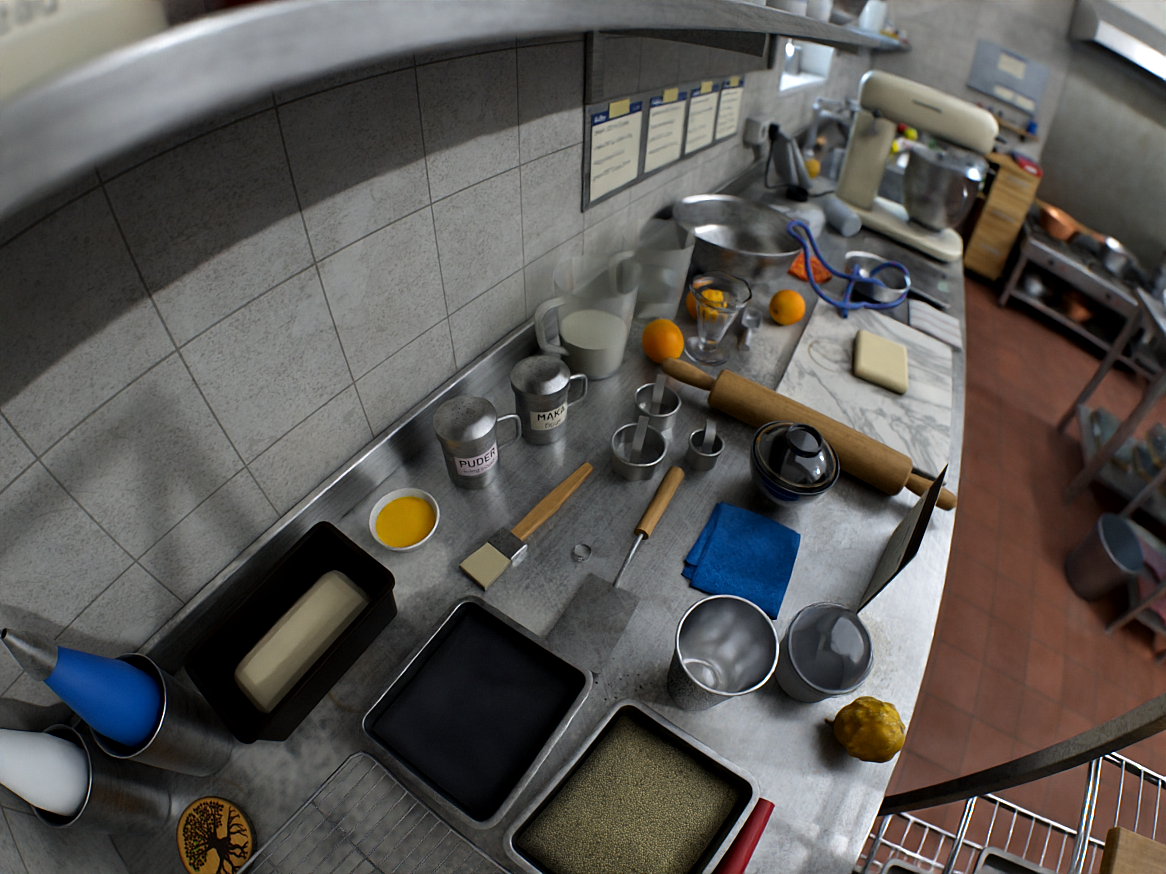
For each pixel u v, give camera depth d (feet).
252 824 1.110
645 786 1.237
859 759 1.291
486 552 1.819
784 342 2.769
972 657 4.076
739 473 2.123
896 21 8.221
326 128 1.208
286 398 1.532
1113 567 3.791
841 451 2.024
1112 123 6.052
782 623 1.653
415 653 1.456
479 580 1.740
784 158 4.314
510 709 1.393
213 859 0.988
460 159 1.687
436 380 2.162
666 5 0.734
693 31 1.624
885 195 6.060
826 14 2.456
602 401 2.414
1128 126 5.779
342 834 1.102
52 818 0.704
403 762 1.252
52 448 0.887
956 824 2.946
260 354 1.378
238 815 1.107
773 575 1.753
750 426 2.314
